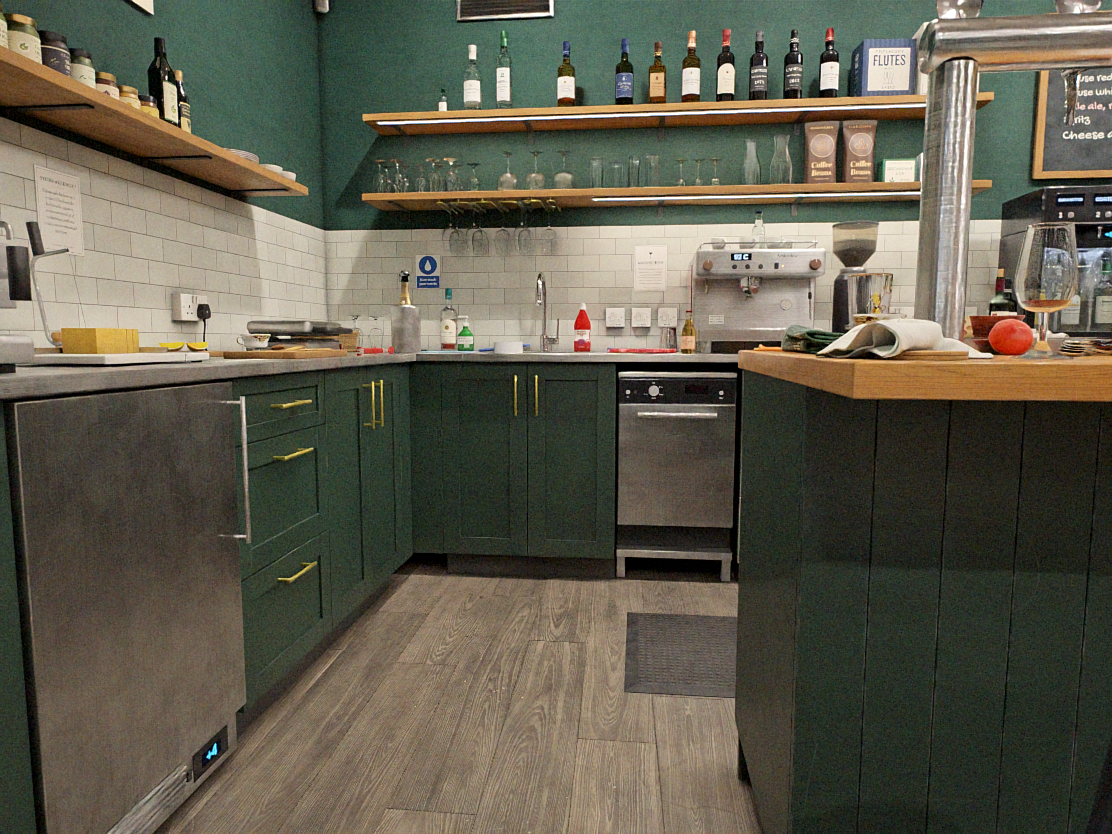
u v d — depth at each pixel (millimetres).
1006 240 3060
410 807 1523
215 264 2622
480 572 3048
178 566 1432
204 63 2559
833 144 3140
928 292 1058
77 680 1176
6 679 1057
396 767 1665
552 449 2907
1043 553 999
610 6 3291
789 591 1107
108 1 2095
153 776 1365
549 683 2075
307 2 3341
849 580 1032
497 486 2948
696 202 3273
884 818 1062
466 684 2068
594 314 3431
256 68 2905
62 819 1148
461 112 3178
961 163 1027
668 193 3087
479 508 2966
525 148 3398
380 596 2778
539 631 2446
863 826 1066
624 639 2381
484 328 3496
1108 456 977
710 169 3316
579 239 3403
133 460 1300
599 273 3409
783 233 3299
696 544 2987
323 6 3383
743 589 1576
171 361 1581
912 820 1057
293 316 3220
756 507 1419
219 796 1559
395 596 2779
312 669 2161
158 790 1422
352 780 1616
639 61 3302
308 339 2497
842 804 1067
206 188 2580
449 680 2093
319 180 3489
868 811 1063
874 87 3023
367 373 2454
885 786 1057
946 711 1036
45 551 1109
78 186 1974
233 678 1634
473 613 2606
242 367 1621
